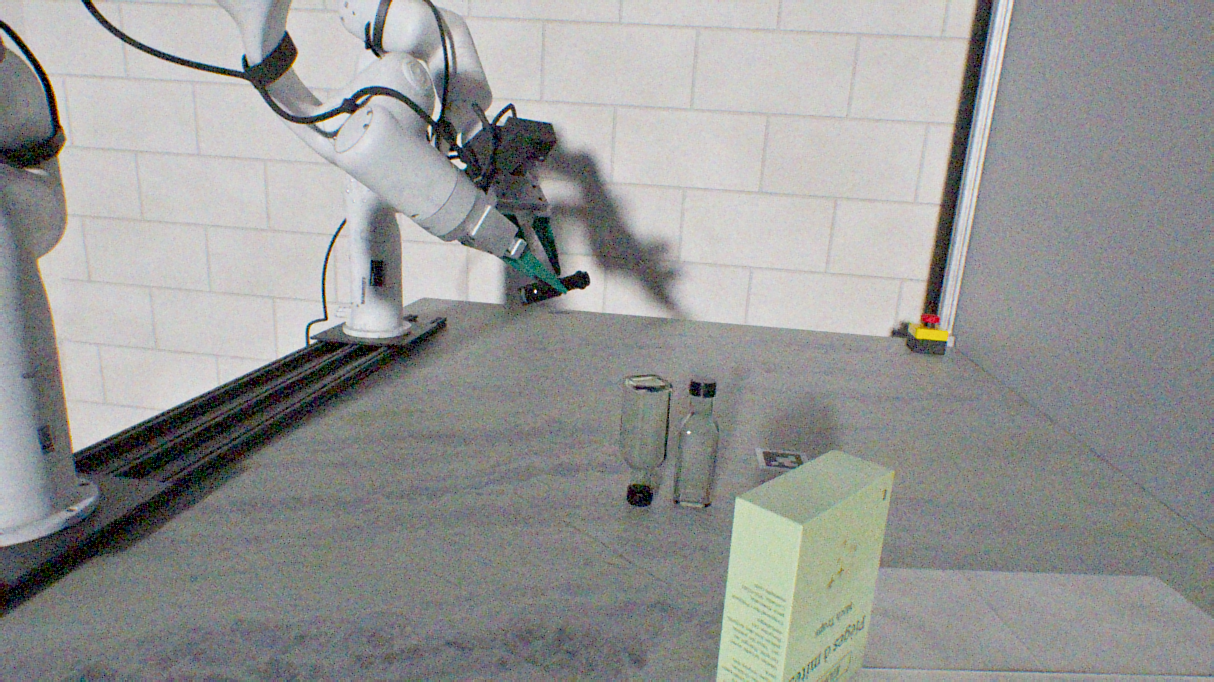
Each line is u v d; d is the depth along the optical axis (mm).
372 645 563
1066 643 618
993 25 1529
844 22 1792
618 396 1184
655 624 610
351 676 529
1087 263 1133
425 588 639
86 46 2039
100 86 2063
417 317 1572
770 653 469
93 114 2087
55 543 625
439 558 687
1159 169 975
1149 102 1010
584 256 2018
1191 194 906
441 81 1132
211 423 918
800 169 1891
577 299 2051
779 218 1928
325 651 553
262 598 611
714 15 1823
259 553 677
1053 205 1260
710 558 717
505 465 898
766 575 462
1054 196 1259
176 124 2064
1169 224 944
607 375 1293
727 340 1605
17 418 614
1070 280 1180
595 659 563
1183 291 905
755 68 1843
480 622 598
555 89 1915
